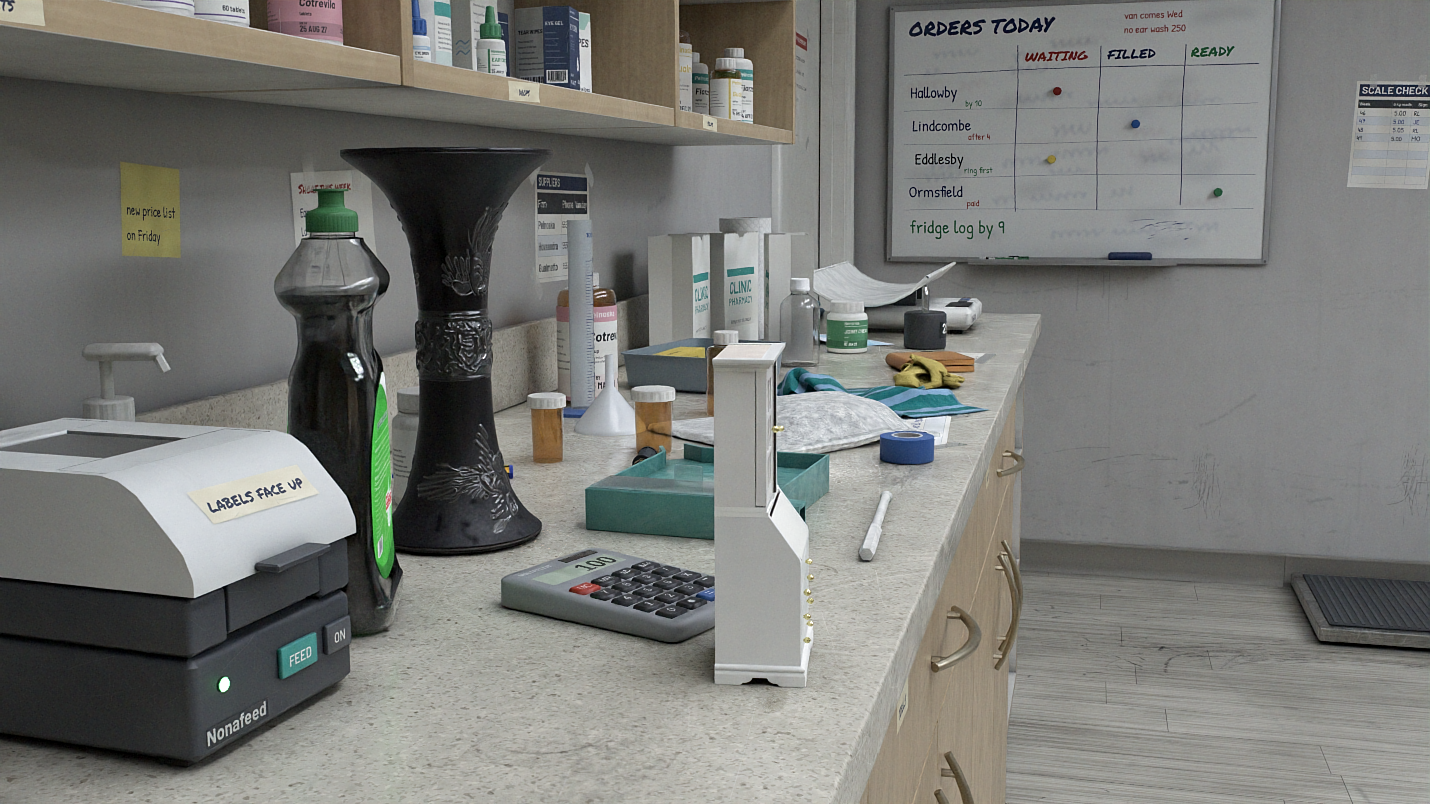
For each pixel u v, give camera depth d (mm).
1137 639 3711
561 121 1596
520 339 1781
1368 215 4001
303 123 1321
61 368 1021
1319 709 3206
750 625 764
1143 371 4224
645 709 732
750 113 2317
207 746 655
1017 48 4172
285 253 1299
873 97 4319
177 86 1046
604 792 631
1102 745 3005
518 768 658
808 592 779
